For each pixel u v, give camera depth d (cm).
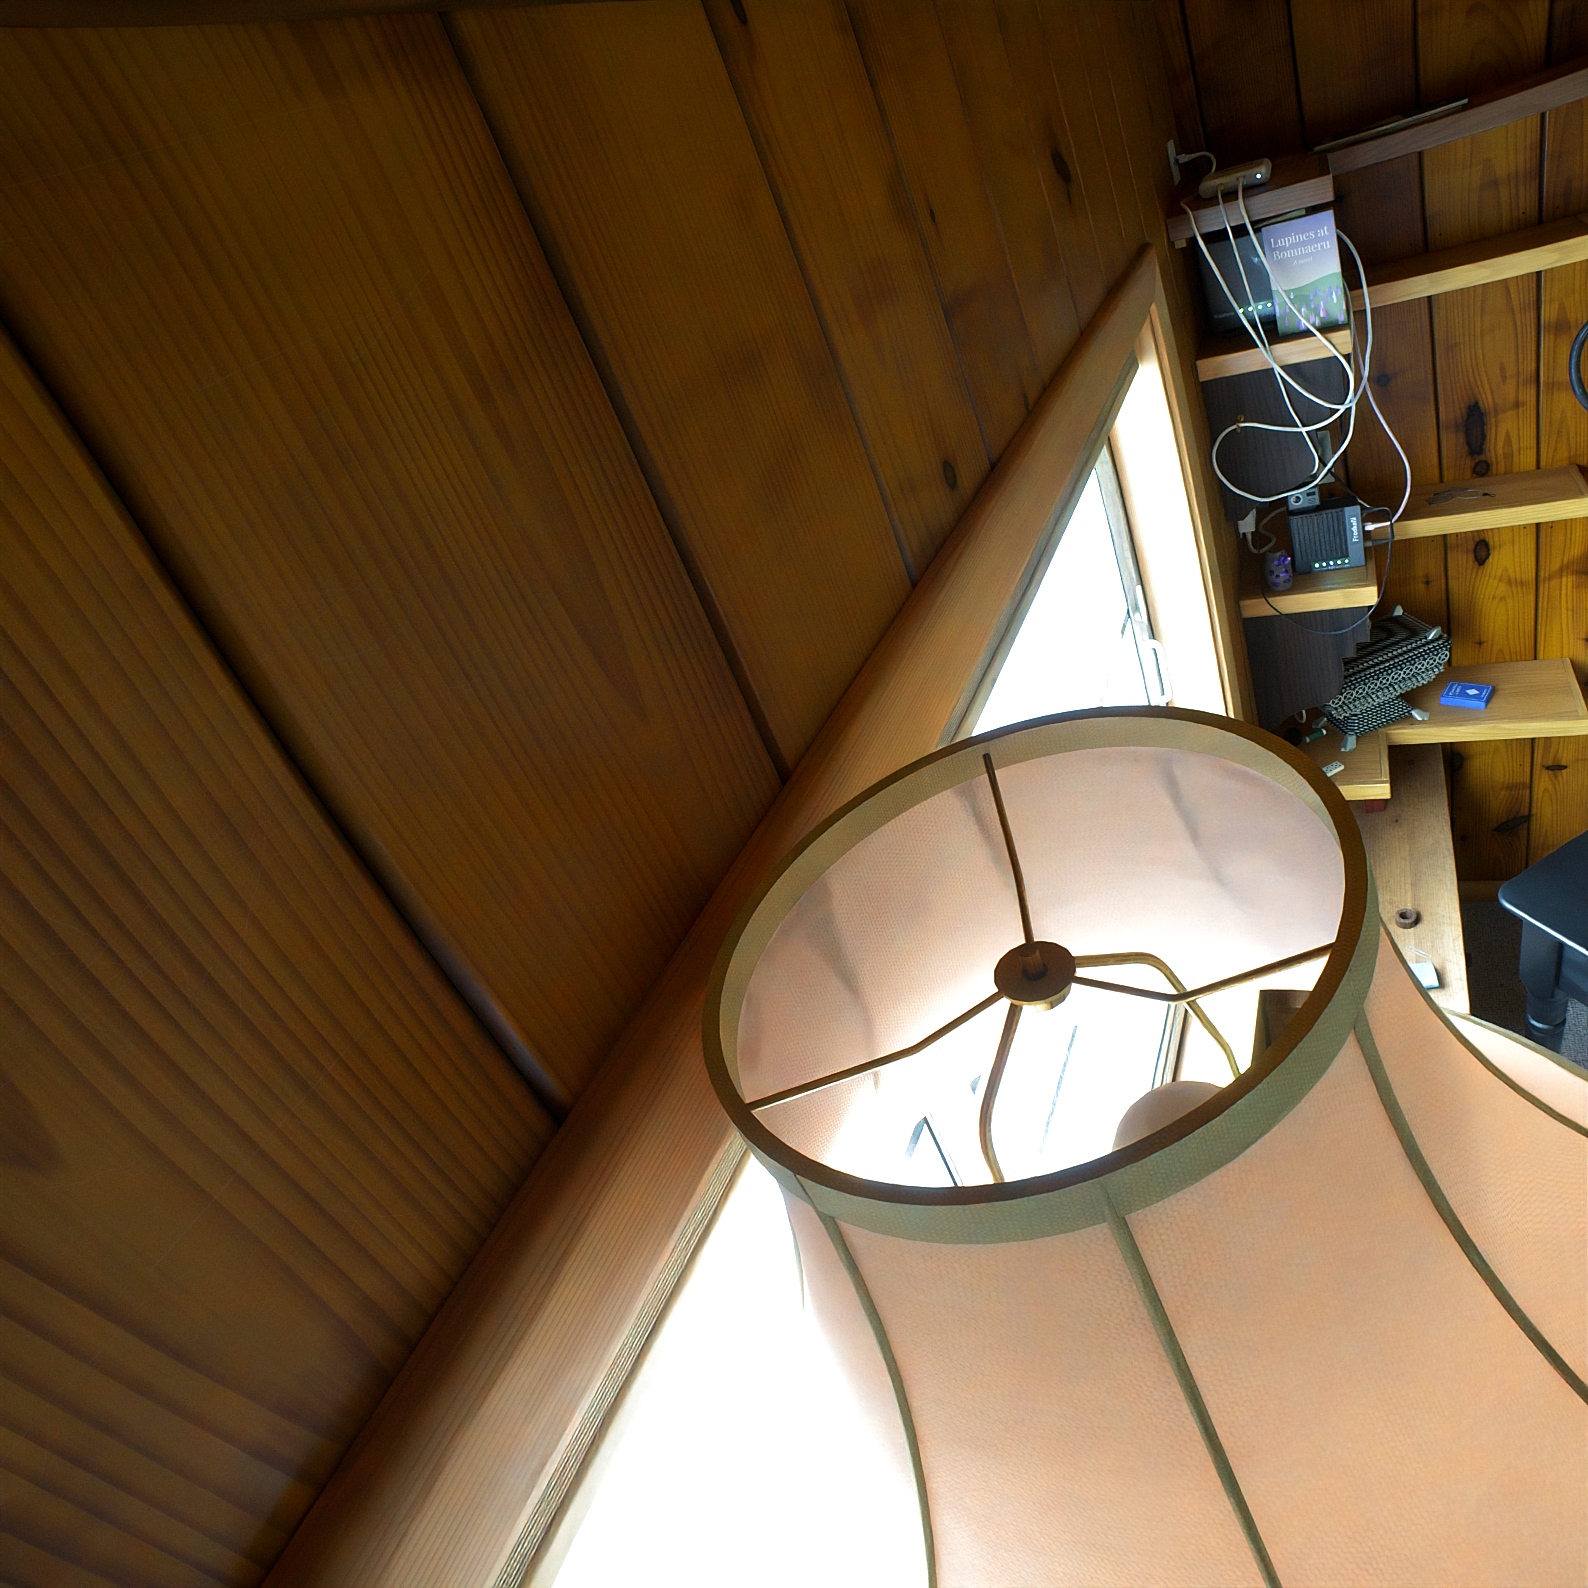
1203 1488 23.8
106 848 19.7
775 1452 43.9
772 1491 43.3
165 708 20.9
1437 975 170.9
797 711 44.2
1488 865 234.1
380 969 25.5
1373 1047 22.6
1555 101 135.1
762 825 40.9
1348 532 169.7
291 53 23.7
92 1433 18.5
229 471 22.4
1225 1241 21.8
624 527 34.9
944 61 66.0
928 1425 27.5
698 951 35.7
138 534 20.6
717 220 40.6
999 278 72.2
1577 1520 24.7
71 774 19.2
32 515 18.6
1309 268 144.1
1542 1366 25.5
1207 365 156.2
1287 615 178.4
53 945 18.7
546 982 30.6
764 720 42.1
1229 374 155.5
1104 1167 20.6
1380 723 199.5
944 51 66.2
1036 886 42.3
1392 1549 23.8
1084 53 106.5
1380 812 209.3
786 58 46.4
